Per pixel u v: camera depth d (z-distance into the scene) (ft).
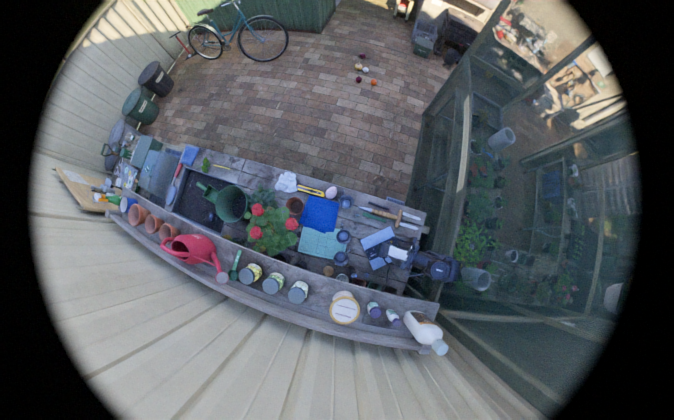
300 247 3.748
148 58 6.061
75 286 0.739
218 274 1.747
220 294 2.443
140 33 4.687
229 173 3.955
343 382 1.476
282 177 3.871
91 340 0.517
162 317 1.352
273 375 1.328
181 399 0.667
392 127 7.096
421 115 7.177
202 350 1.247
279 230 2.969
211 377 1.027
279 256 3.573
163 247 1.721
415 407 1.177
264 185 3.912
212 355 1.261
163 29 5.825
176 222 2.453
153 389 0.588
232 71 7.565
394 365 1.920
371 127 7.099
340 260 3.710
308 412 0.963
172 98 7.499
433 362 2.047
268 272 2.371
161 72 6.346
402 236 3.771
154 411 0.446
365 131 7.077
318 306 2.316
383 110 7.188
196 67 7.715
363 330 2.269
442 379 1.634
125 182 4.307
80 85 2.990
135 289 1.455
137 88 5.789
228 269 2.374
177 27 6.630
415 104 7.230
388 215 3.718
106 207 2.384
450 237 3.158
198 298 2.051
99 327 0.666
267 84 7.410
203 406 0.680
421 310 2.290
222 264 2.382
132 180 4.304
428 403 1.178
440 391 1.391
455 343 2.576
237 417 0.740
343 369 1.696
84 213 1.829
